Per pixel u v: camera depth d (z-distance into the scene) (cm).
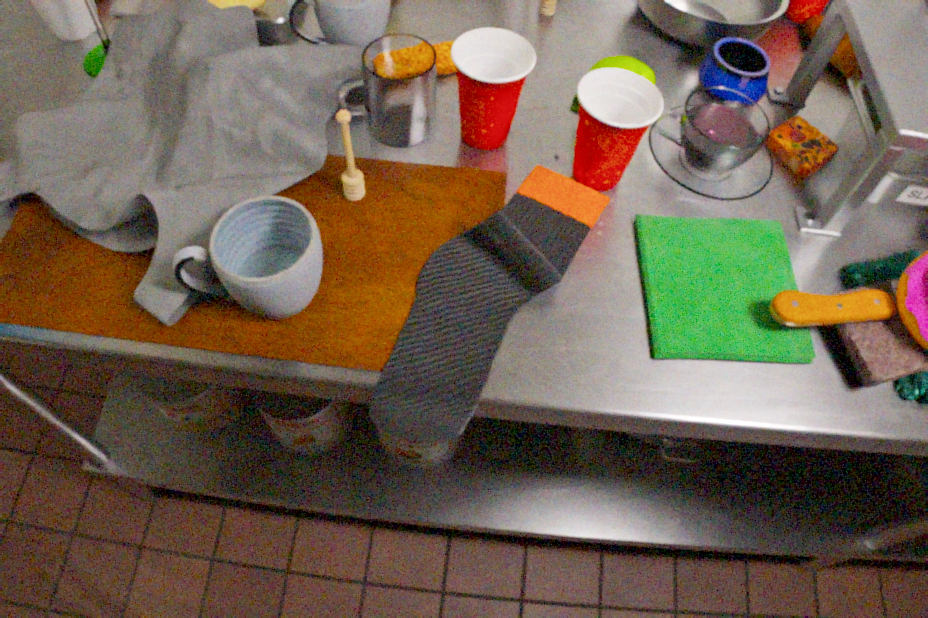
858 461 120.9
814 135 72.2
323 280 60.7
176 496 136.8
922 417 56.6
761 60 73.3
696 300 60.4
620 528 113.2
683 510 115.2
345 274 61.1
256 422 119.7
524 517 113.5
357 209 65.0
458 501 114.4
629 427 57.6
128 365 57.5
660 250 63.1
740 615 129.8
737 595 131.9
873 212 68.9
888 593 132.6
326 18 71.6
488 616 128.3
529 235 64.0
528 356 58.0
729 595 131.9
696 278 61.6
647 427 57.2
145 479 112.9
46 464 138.1
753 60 74.8
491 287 60.6
